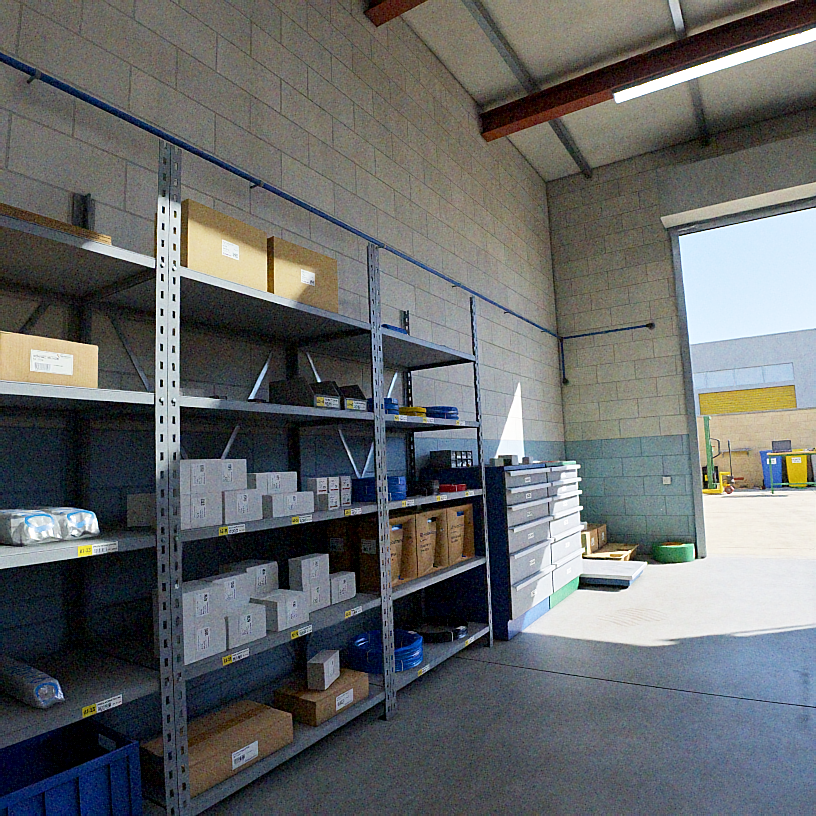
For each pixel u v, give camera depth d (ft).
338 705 6.691
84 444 5.800
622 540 18.840
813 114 16.289
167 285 5.099
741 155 16.226
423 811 5.289
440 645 9.141
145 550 6.425
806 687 7.444
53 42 5.883
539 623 11.402
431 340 12.532
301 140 9.347
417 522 8.755
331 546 8.314
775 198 16.190
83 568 5.677
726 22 12.907
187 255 5.410
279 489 6.602
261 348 8.236
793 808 4.876
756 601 11.956
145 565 6.407
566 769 5.904
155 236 5.702
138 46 6.803
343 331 8.138
